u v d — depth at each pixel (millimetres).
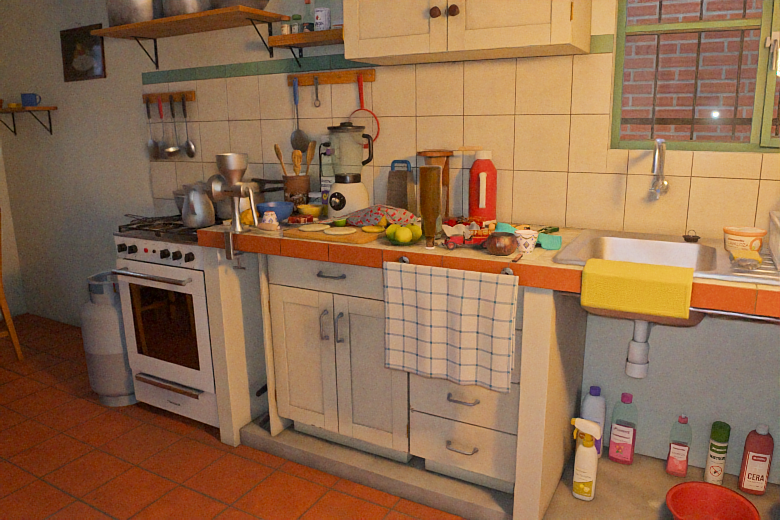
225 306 2225
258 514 1937
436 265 1703
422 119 2274
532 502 1733
